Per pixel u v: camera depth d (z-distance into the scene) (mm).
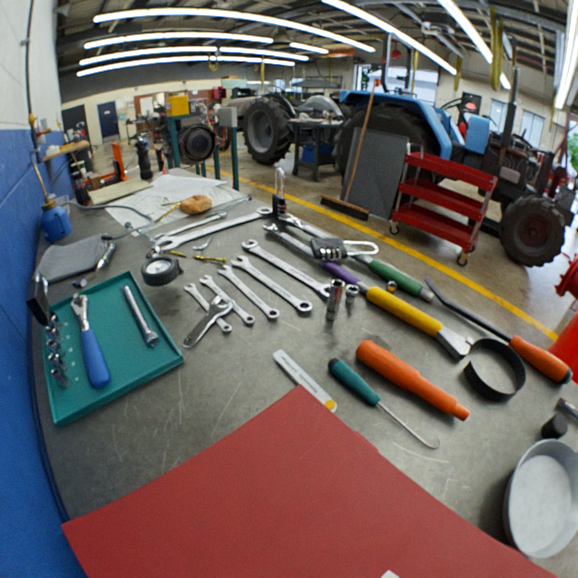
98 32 4519
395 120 2193
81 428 231
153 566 109
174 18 6509
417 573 104
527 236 1987
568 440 190
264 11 6828
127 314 372
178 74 13685
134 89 9713
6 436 159
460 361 316
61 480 177
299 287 436
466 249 1931
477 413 254
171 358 315
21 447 176
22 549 64
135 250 526
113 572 94
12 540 63
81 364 294
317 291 424
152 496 154
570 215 1747
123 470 205
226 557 124
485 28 4209
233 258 500
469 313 372
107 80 11075
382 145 2404
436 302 412
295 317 383
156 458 221
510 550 91
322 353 334
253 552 129
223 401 278
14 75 425
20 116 592
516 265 2117
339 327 369
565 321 1486
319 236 533
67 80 9366
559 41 1489
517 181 2029
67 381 262
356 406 275
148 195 802
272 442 198
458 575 92
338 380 302
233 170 2397
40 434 237
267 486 170
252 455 189
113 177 3890
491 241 2485
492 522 149
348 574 113
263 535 139
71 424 232
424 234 2474
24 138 666
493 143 2028
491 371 299
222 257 503
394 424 255
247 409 272
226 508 154
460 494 184
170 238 545
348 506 156
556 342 937
